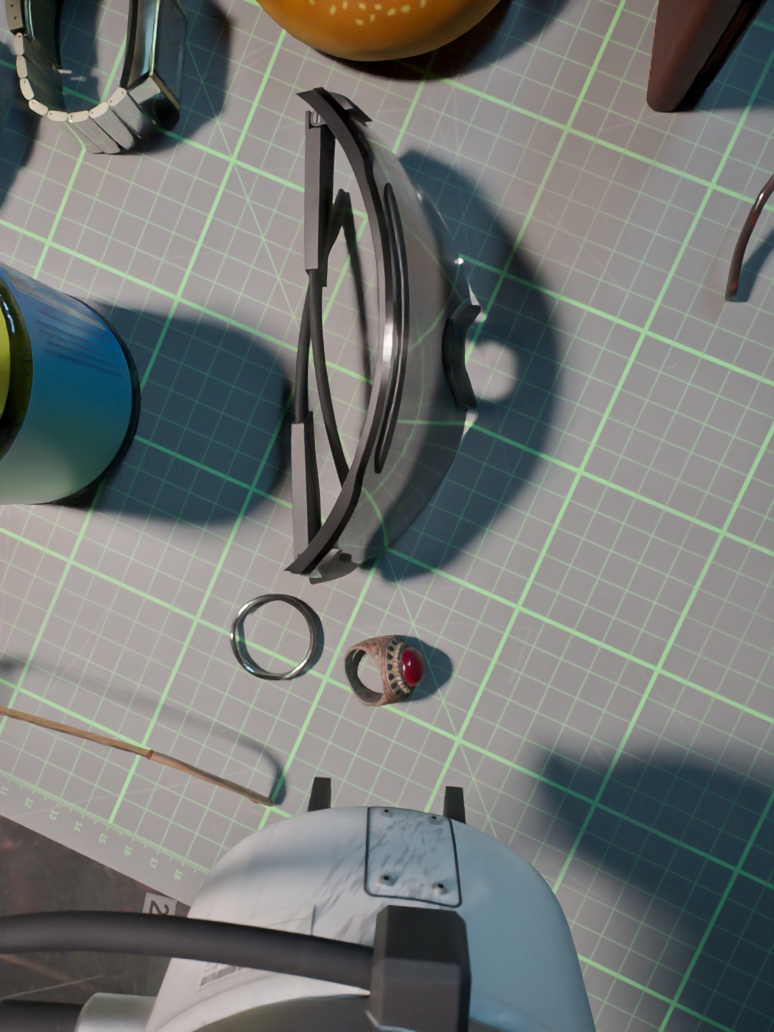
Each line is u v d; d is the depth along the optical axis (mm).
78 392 219
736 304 247
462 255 254
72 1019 127
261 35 257
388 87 254
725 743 252
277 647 265
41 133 265
